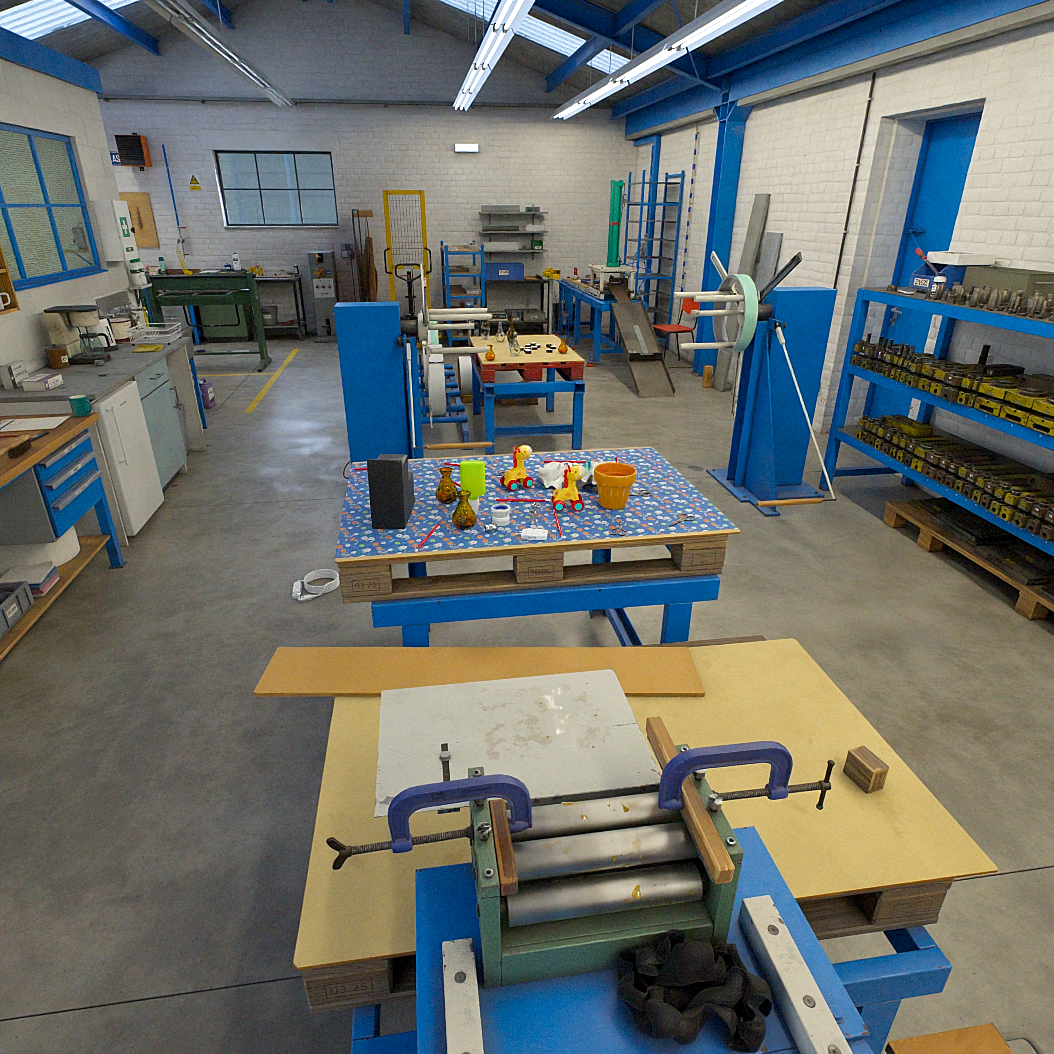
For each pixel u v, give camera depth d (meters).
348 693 1.739
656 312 9.771
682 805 1.010
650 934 0.975
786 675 1.821
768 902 1.038
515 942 0.963
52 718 2.659
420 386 6.770
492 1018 0.936
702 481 4.942
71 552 3.427
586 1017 0.937
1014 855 2.100
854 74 5.029
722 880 0.908
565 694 1.366
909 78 4.665
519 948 0.955
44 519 3.076
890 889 1.279
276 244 10.000
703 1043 0.908
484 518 2.249
